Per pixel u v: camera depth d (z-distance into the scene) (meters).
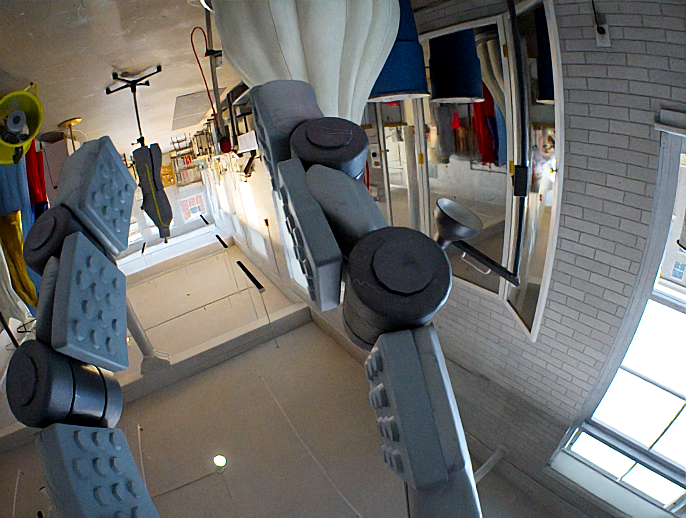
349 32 0.785
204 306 6.144
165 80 2.026
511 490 2.395
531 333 1.500
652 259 1.101
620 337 1.371
